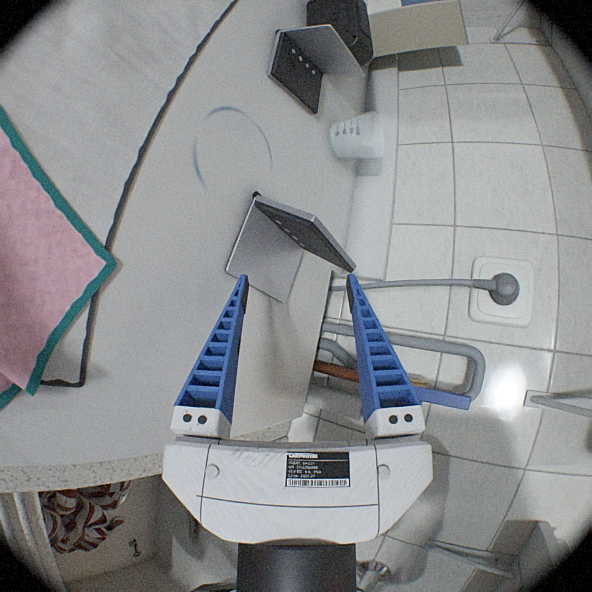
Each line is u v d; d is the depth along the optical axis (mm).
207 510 85
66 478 136
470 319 299
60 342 114
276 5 201
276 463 98
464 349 267
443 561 226
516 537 185
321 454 100
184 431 114
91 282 126
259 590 61
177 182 165
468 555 209
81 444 121
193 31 140
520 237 275
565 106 230
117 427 143
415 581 233
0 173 74
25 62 63
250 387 250
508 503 211
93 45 90
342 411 324
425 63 387
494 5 248
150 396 164
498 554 186
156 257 161
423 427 110
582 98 202
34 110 79
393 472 93
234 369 153
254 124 214
